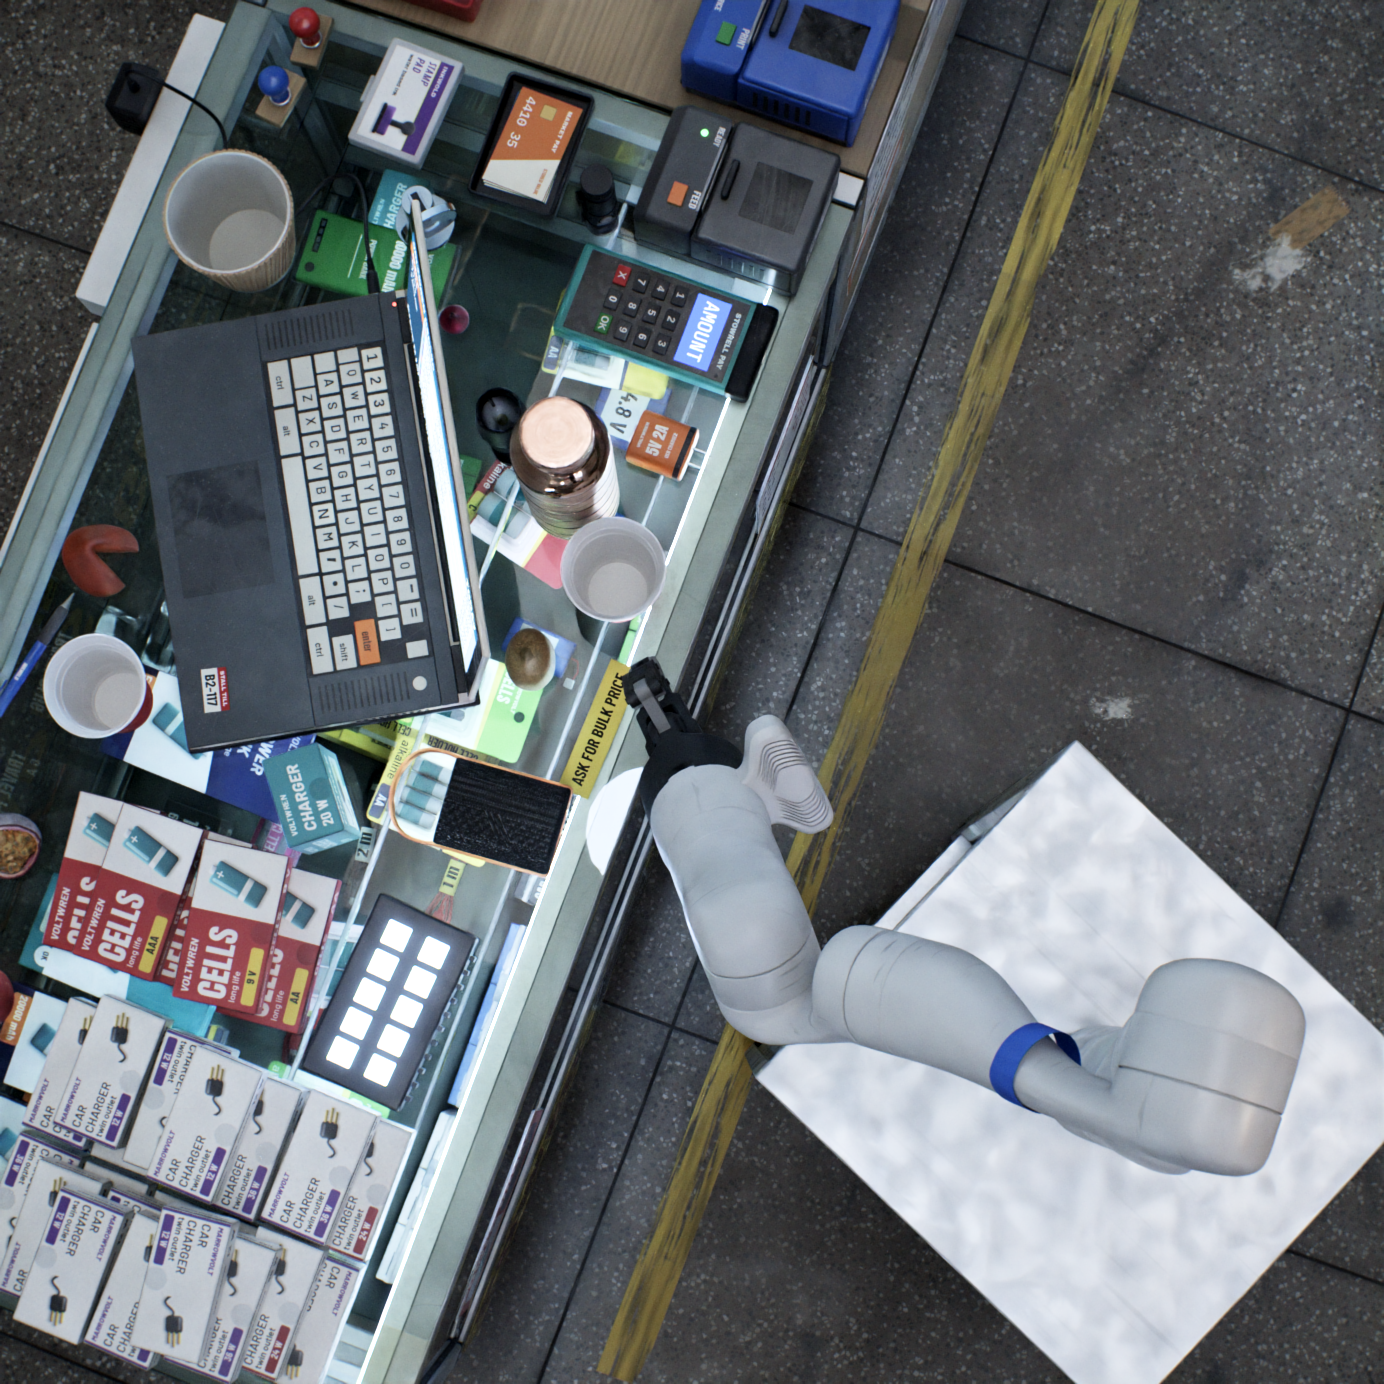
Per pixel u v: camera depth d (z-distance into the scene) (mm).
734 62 2090
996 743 3008
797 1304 2937
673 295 2126
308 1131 2010
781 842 2999
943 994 1482
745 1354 2931
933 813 3000
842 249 2191
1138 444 3046
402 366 2102
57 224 3101
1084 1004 2101
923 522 3038
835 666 3021
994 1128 2091
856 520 3041
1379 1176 2941
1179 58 3100
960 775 3004
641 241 2146
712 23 2094
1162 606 3023
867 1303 2936
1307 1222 2077
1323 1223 2936
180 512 2091
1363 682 3008
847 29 2091
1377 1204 2937
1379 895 2979
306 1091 2041
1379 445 3040
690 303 2128
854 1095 2096
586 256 2134
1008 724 3010
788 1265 2942
